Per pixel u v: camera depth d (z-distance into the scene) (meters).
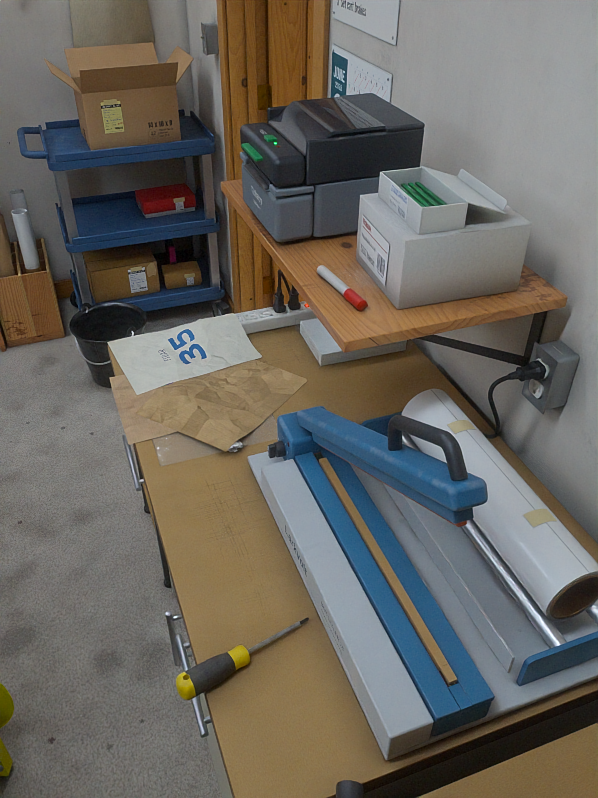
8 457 2.573
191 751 1.731
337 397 1.401
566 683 0.896
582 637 0.887
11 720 1.790
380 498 1.153
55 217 3.270
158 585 2.125
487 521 0.988
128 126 2.737
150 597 2.091
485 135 1.190
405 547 1.071
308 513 1.064
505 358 1.178
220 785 1.534
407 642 0.885
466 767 0.922
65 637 1.982
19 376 2.973
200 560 1.074
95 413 2.779
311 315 1.614
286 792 0.808
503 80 1.115
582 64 0.952
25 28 2.792
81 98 2.634
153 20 2.935
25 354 3.105
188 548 1.092
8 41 2.798
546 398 1.109
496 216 1.007
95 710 1.813
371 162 1.133
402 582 0.959
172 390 1.372
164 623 2.020
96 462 2.555
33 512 2.358
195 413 1.324
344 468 1.137
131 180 3.293
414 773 0.869
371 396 1.405
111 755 1.722
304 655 0.947
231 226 2.945
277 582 1.042
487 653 0.929
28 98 2.941
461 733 0.864
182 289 3.235
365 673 0.856
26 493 2.428
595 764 0.836
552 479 1.217
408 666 0.860
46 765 1.702
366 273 1.099
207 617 0.994
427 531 1.012
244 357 1.504
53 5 2.780
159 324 3.312
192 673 0.891
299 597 1.022
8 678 1.882
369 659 0.871
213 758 1.568
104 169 3.220
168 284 3.218
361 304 0.998
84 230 2.961
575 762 0.837
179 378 1.435
